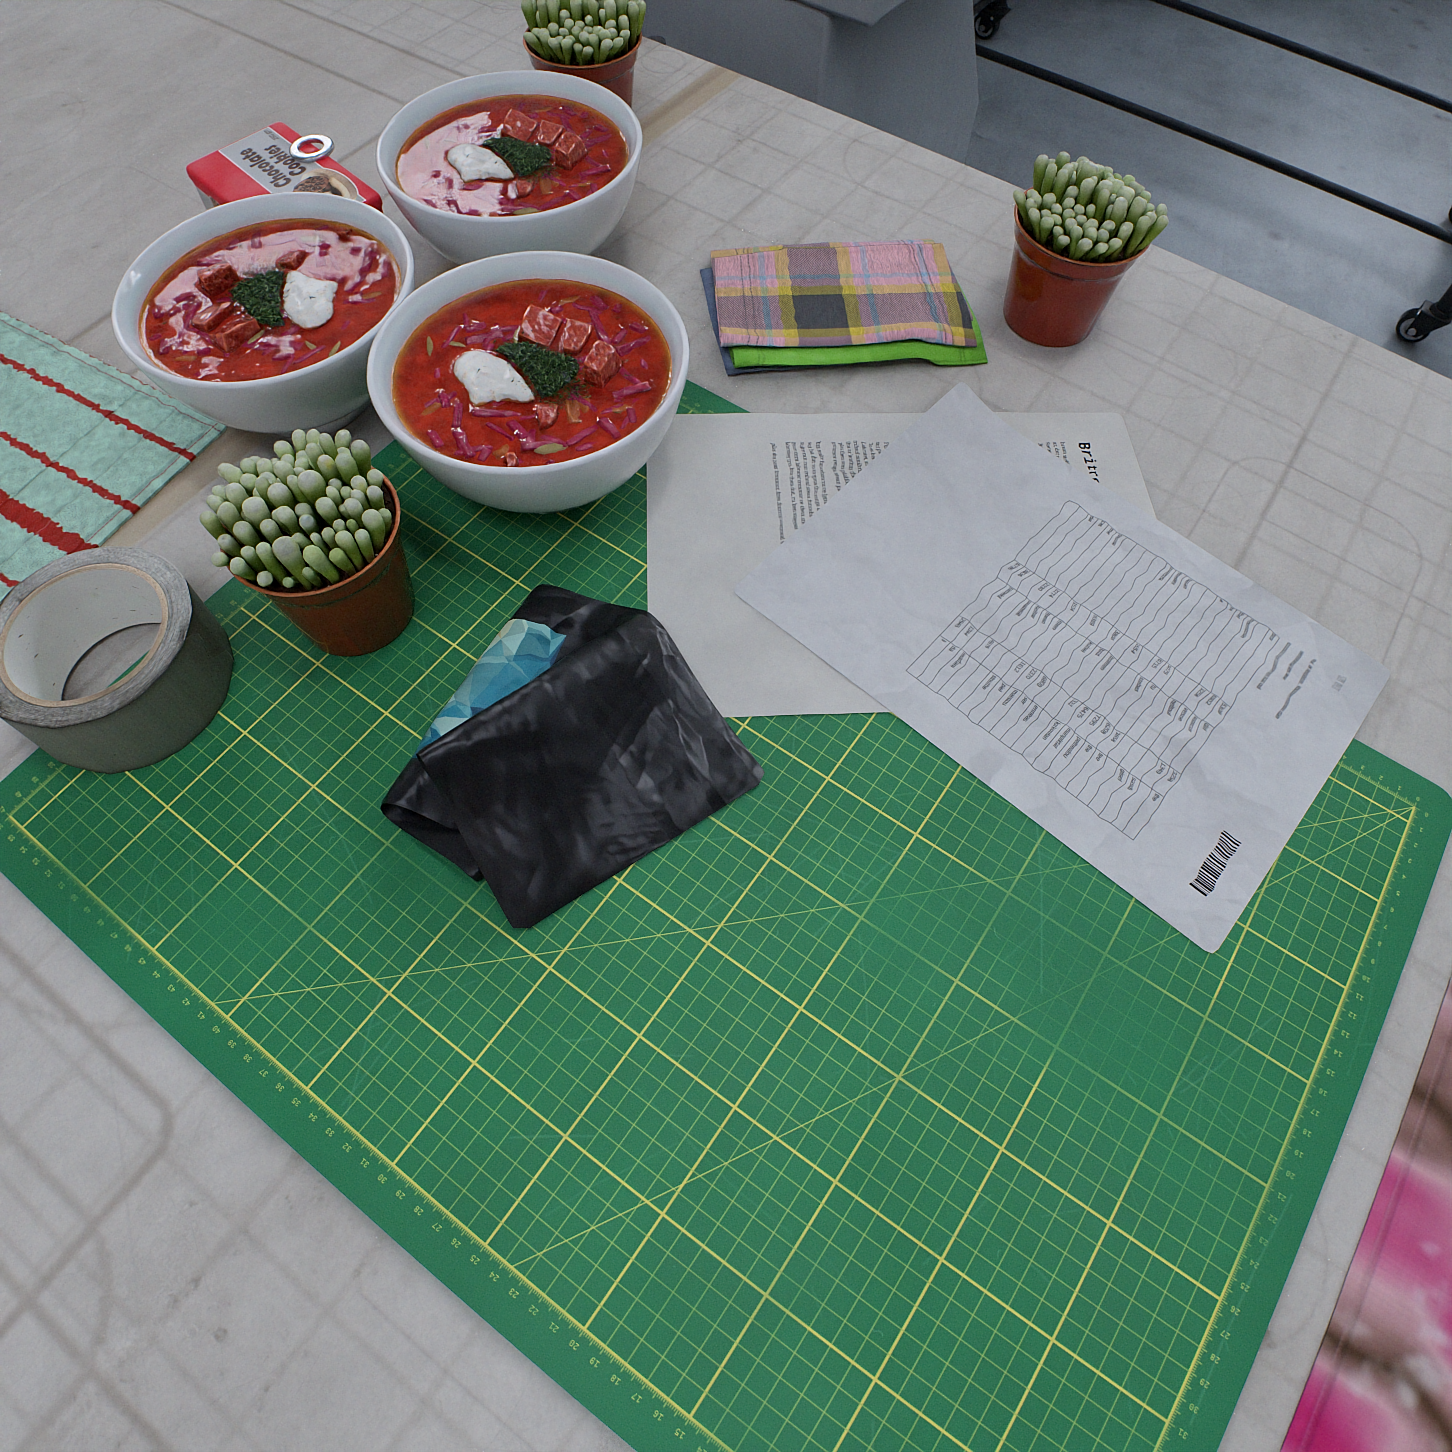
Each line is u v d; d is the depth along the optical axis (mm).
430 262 649
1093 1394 350
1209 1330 360
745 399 592
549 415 478
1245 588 531
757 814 459
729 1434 343
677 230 670
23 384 587
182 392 485
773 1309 362
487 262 520
